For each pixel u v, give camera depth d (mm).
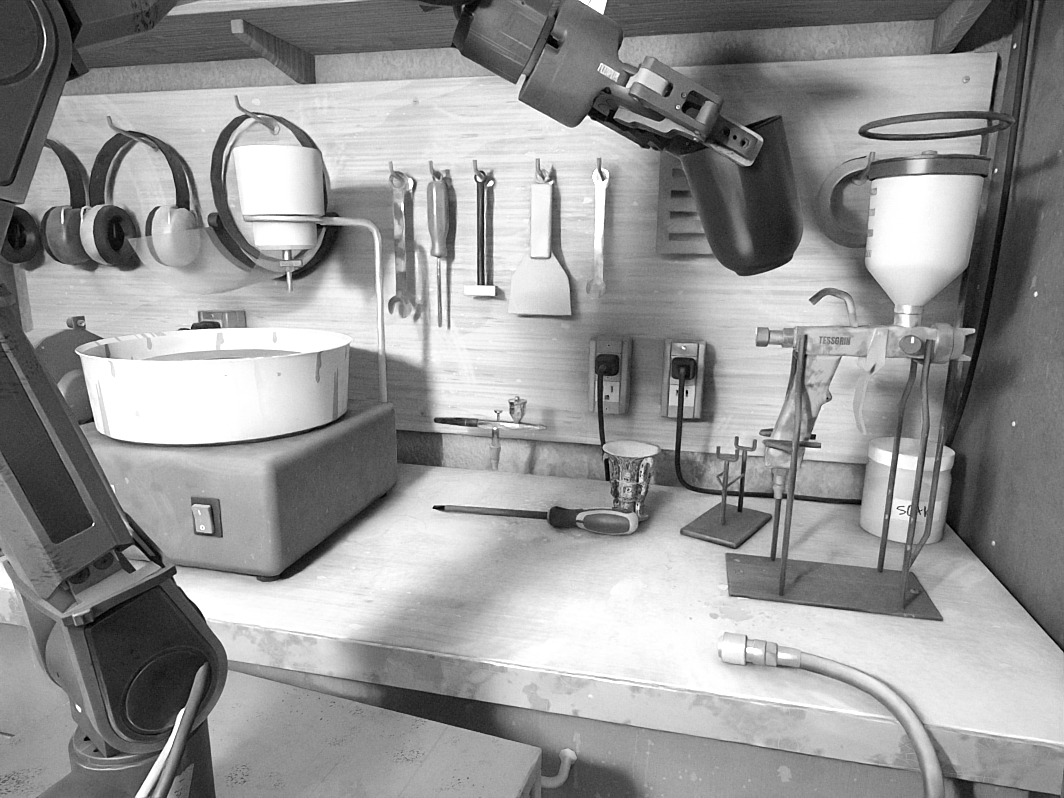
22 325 1249
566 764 587
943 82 833
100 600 304
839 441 948
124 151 1108
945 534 842
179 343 910
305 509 727
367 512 892
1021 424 721
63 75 267
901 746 506
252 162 764
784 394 952
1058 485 642
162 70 1081
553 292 962
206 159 1078
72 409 897
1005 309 776
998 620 645
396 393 1088
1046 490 663
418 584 702
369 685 635
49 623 356
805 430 670
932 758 480
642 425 1007
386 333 1070
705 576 726
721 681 549
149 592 320
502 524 858
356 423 834
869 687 520
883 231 607
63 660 340
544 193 931
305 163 781
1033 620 646
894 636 616
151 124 1087
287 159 767
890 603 666
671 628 625
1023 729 497
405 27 885
